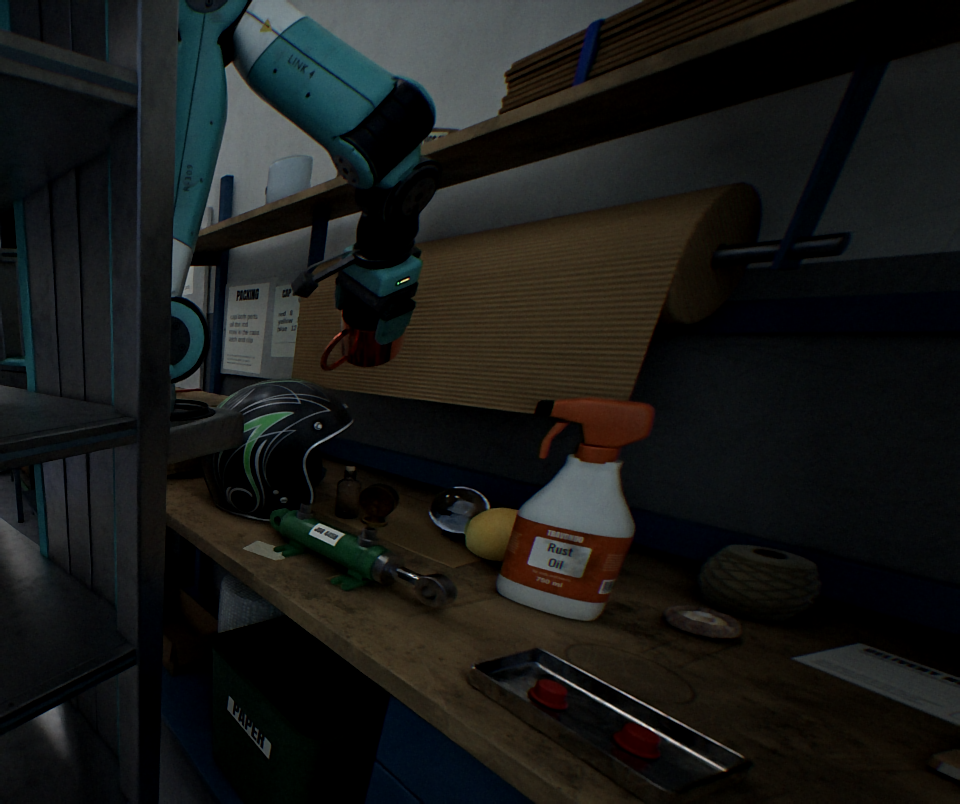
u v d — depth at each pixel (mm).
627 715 435
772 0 419
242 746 1035
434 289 752
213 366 1672
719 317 618
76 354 538
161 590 507
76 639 531
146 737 566
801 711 434
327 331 961
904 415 521
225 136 1506
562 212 766
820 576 563
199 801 1271
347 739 842
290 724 854
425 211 966
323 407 818
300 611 630
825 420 568
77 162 450
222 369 1661
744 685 467
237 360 1574
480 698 466
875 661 486
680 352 668
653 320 534
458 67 874
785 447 597
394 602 628
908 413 519
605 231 569
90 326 504
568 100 543
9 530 833
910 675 466
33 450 375
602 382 581
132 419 425
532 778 392
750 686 465
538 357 638
